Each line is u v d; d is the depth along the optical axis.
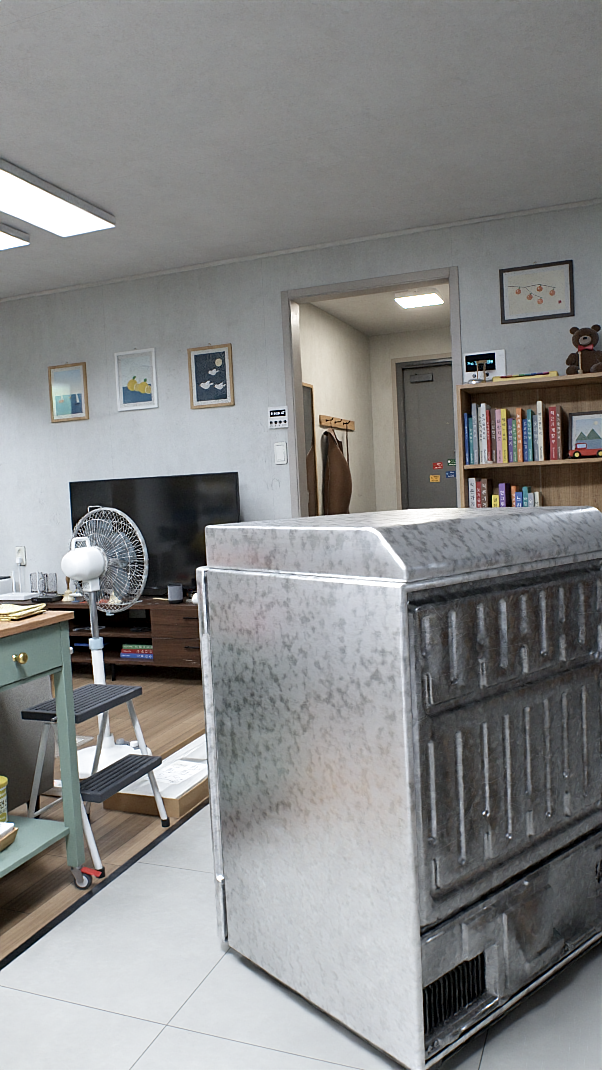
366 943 1.428
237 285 4.548
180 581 4.570
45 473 5.125
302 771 1.530
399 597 1.307
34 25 2.198
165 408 4.773
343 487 5.801
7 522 5.264
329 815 1.480
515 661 1.524
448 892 1.416
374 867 1.398
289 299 4.436
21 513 5.217
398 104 2.777
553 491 3.985
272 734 1.594
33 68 2.420
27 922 1.987
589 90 2.731
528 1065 1.412
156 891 2.118
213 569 1.723
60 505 5.100
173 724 3.672
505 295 4.012
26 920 1.996
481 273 4.056
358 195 3.639
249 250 4.394
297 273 4.413
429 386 6.978
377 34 2.333
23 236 3.885
